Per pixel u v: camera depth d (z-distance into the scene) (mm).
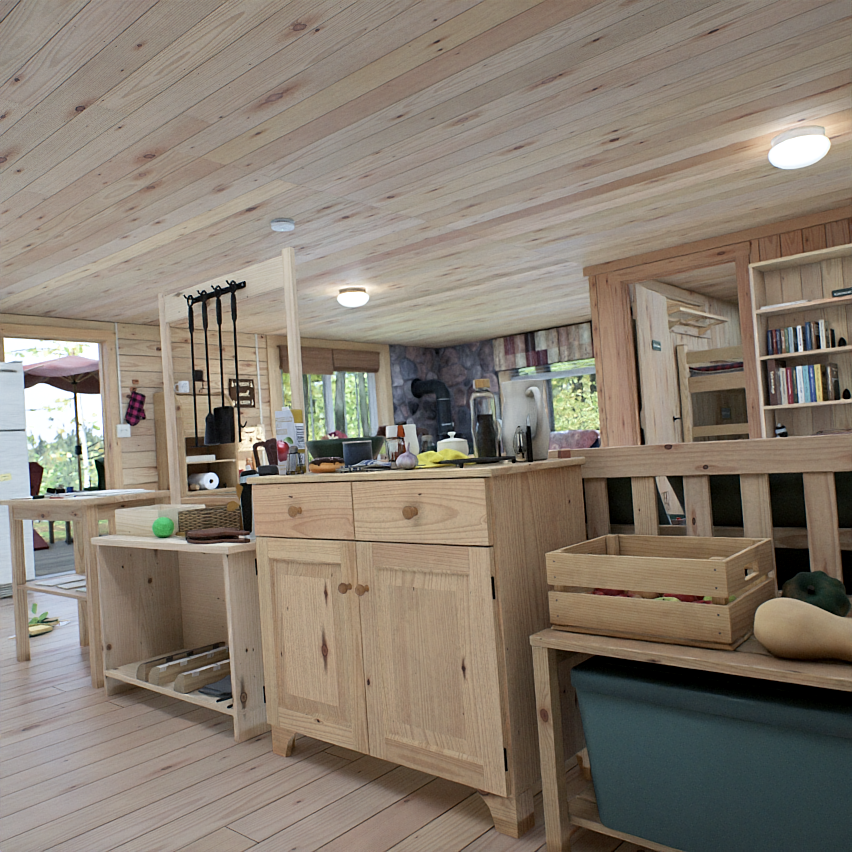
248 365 7826
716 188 4135
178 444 6704
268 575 2165
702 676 1431
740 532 1839
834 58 2732
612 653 1454
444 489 1723
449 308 7230
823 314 4769
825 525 1637
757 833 1315
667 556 1735
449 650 1727
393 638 1844
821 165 3878
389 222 4342
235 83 2611
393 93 2766
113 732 2472
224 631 2921
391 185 3733
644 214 4537
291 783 1995
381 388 9291
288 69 2541
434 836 1674
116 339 6742
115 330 6740
